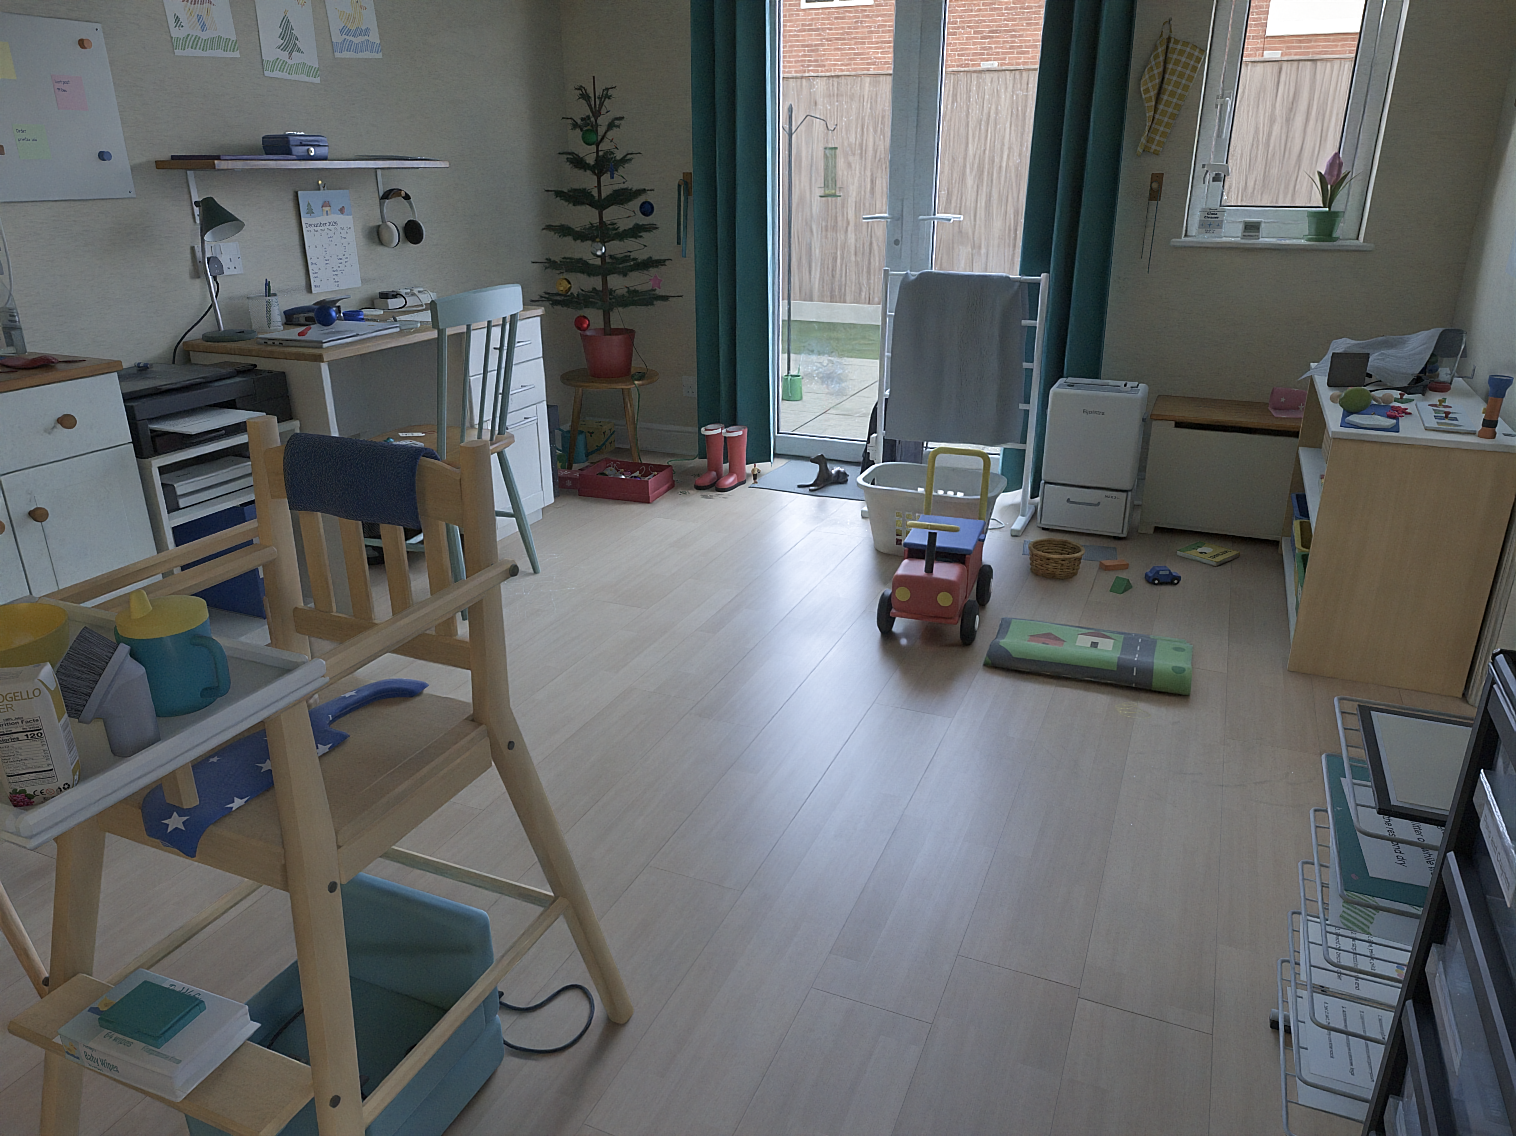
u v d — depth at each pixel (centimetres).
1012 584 322.4
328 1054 107.4
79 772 82.3
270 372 273.1
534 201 426.3
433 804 122.6
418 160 333.8
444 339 271.4
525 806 137.2
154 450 244.6
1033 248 368.6
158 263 280.7
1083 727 240.8
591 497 407.2
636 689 258.7
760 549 352.0
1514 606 238.6
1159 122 350.5
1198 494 355.1
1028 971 168.3
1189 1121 141.9
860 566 337.0
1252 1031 156.6
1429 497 242.0
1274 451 341.5
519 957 135.8
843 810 210.2
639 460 457.6
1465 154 325.3
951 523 303.2
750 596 313.9
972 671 267.4
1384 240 340.9
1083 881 189.3
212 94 288.3
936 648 280.1
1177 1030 156.8
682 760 227.9
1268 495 346.6
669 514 387.3
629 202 402.8
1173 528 371.2
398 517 125.9
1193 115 350.2
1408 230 337.5
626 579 327.0
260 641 281.3
